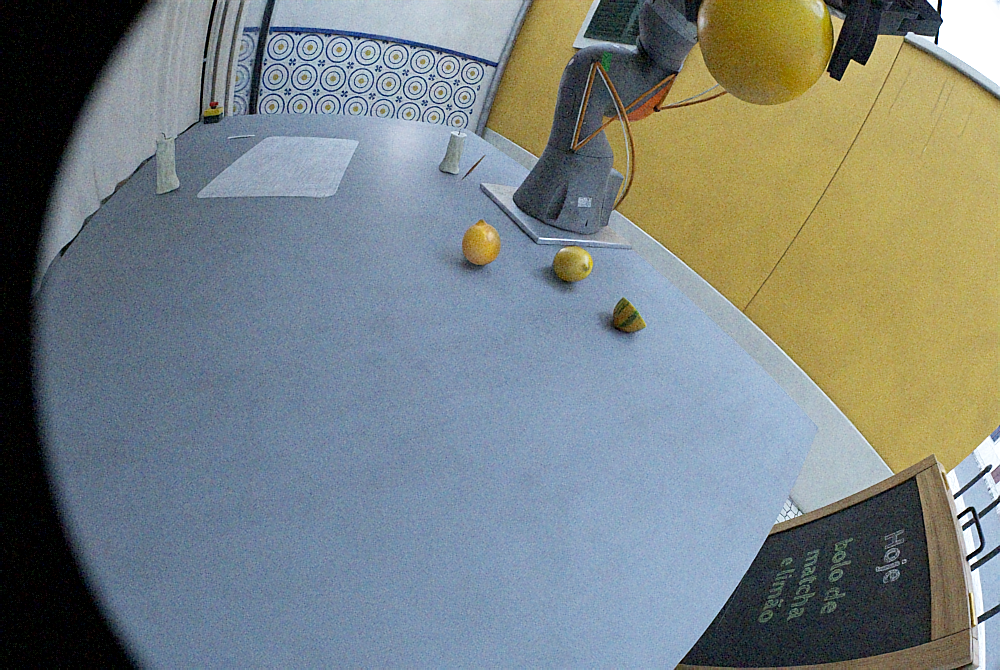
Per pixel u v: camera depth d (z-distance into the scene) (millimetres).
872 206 1078
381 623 154
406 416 286
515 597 207
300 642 116
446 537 223
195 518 125
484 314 442
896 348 1098
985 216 663
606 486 317
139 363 154
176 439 149
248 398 215
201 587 97
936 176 805
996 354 707
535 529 257
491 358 387
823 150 1179
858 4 55
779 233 1448
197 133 519
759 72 89
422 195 657
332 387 270
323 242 413
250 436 196
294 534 167
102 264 157
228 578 115
